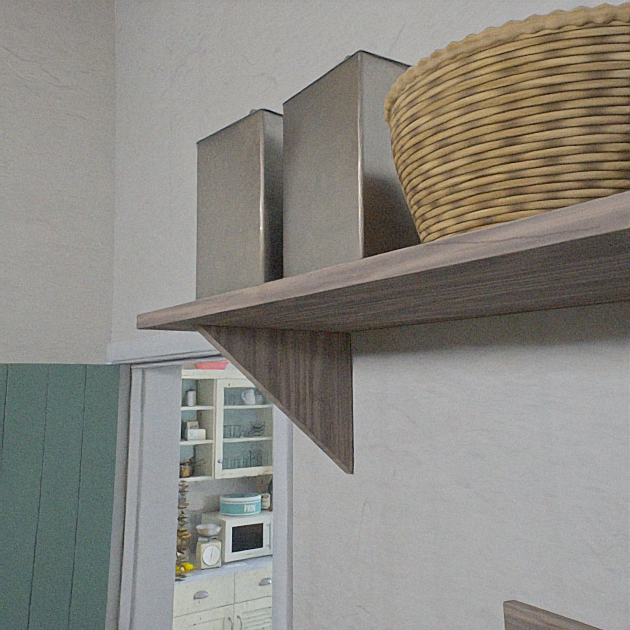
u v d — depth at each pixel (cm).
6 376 176.5
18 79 196.2
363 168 76.6
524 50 52.2
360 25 114.6
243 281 93.6
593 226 42.5
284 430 122.6
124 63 206.1
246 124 95.7
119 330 197.6
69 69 204.4
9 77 195.0
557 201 52.7
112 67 211.7
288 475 121.4
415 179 60.6
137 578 196.6
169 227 173.7
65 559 181.5
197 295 102.5
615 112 51.3
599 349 76.1
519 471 83.4
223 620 454.2
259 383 100.1
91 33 209.3
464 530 89.7
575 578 77.2
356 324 97.3
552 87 51.5
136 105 196.8
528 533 82.1
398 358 101.6
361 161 76.6
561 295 68.6
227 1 154.2
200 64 164.0
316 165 83.9
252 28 144.4
